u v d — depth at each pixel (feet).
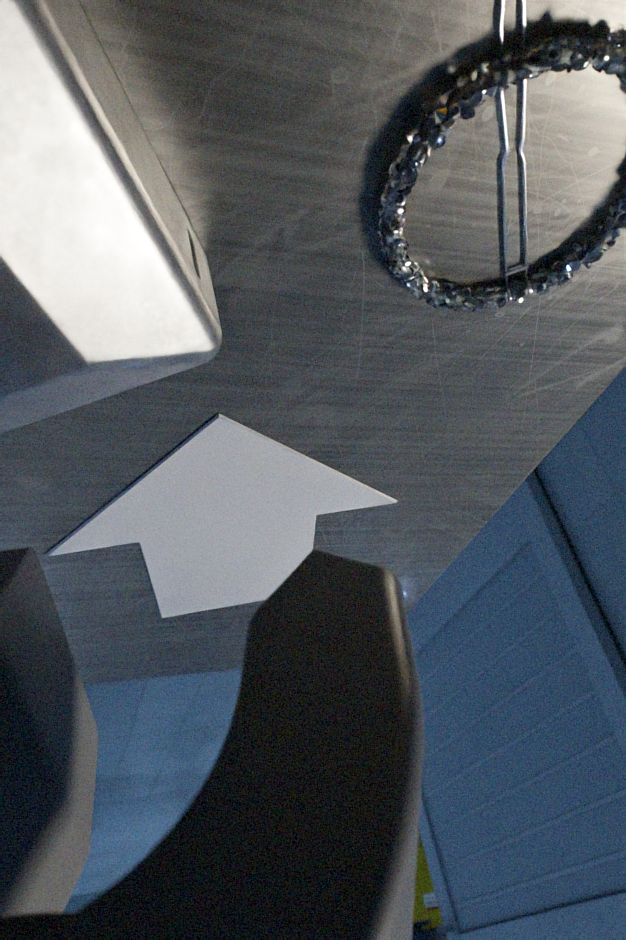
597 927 5.333
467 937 6.891
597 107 0.545
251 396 0.728
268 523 0.930
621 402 5.306
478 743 6.768
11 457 0.733
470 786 6.897
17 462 0.741
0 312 0.416
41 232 0.395
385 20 0.465
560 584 5.645
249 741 0.298
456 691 7.095
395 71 0.492
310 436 0.802
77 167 0.388
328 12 0.455
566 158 0.575
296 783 0.281
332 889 0.247
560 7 0.483
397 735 0.302
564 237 0.641
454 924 7.098
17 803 0.427
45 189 0.384
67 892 0.497
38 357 0.449
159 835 15.737
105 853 16.084
